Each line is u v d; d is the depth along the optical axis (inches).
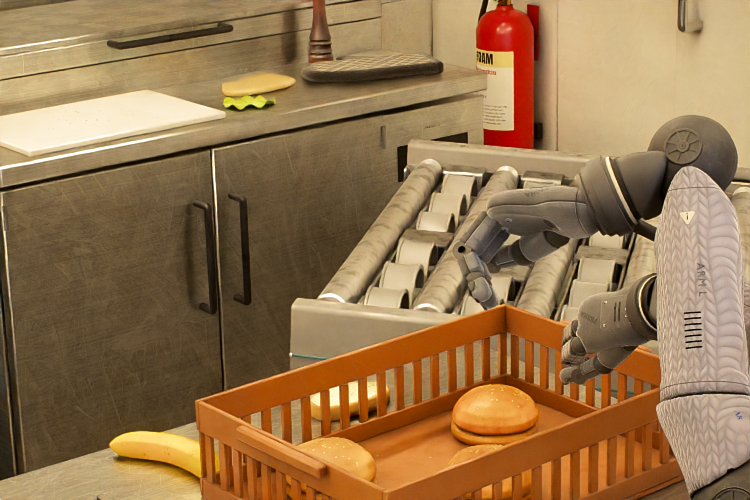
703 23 164.71
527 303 118.82
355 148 156.73
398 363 85.93
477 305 119.12
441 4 197.69
